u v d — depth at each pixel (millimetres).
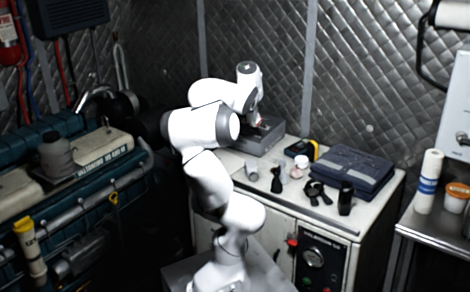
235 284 1435
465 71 1453
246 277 1483
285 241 1715
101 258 2099
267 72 2093
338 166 1763
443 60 1595
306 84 1987
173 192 2472
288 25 1920
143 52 2576
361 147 1951
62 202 1831
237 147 2008
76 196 1882
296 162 1863
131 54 2649
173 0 2266
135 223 2181
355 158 1811
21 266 1739
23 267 1748
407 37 1638
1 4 1865
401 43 1660
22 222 1566
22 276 1756
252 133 1972
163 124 1135
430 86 1661
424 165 1569
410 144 1805
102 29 2479
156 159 2518
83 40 2397
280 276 1552
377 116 1843
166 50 2451
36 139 1944
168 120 1130
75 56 2384
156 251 2668
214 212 1317
